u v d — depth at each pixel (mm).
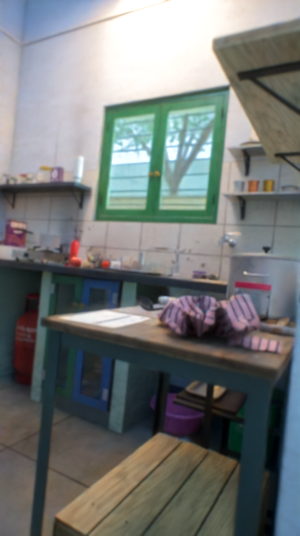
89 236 2655
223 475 980
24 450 1553
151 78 2448
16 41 3048
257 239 2051
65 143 2813
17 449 1556
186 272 2260
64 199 2793
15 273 2489
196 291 1703
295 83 641
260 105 736
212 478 960
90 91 2709
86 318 757
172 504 839
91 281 1897
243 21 2146
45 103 2940
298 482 452
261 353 582
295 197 1878
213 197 2214
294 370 459
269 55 568
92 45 2719
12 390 2219
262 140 923
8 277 2439
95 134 2668
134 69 2520
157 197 2420
